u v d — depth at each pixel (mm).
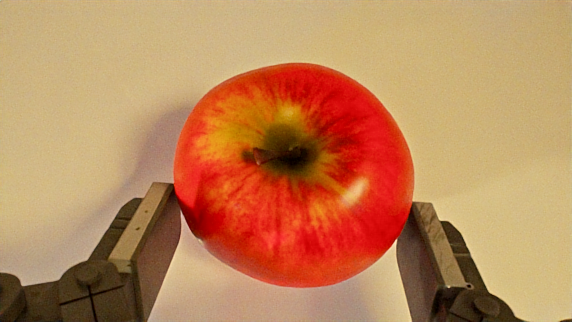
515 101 172
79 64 185
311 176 107
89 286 95
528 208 160
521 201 161
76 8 193
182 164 115
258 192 105
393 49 181
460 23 183
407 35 182
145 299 113
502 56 178
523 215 160
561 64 176
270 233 106
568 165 164
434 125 171
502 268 155
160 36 187
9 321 91
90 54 186
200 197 110
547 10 183
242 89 114
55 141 176
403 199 114
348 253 110
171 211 132
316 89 115
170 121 176
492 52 178
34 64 186
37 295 99
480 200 162
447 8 185
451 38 181
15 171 173
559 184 162
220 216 108
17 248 164
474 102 173
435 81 176
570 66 175
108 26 190
